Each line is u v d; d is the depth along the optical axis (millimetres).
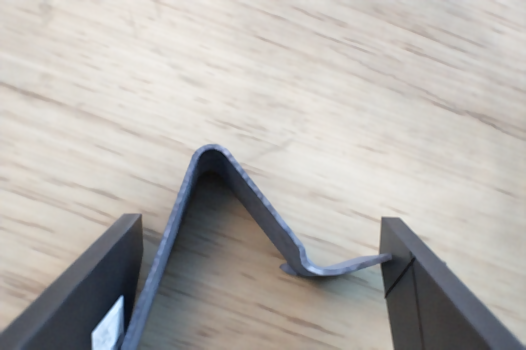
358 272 121
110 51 126
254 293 116
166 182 120
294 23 137
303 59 134
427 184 130
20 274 109
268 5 137
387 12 142
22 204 113
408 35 141
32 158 116
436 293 74
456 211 129
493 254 128
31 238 112
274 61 133
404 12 143
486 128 137
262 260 118
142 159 120
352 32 139
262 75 131
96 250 86
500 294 125
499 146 137
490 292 125
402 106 135
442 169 132
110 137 120
